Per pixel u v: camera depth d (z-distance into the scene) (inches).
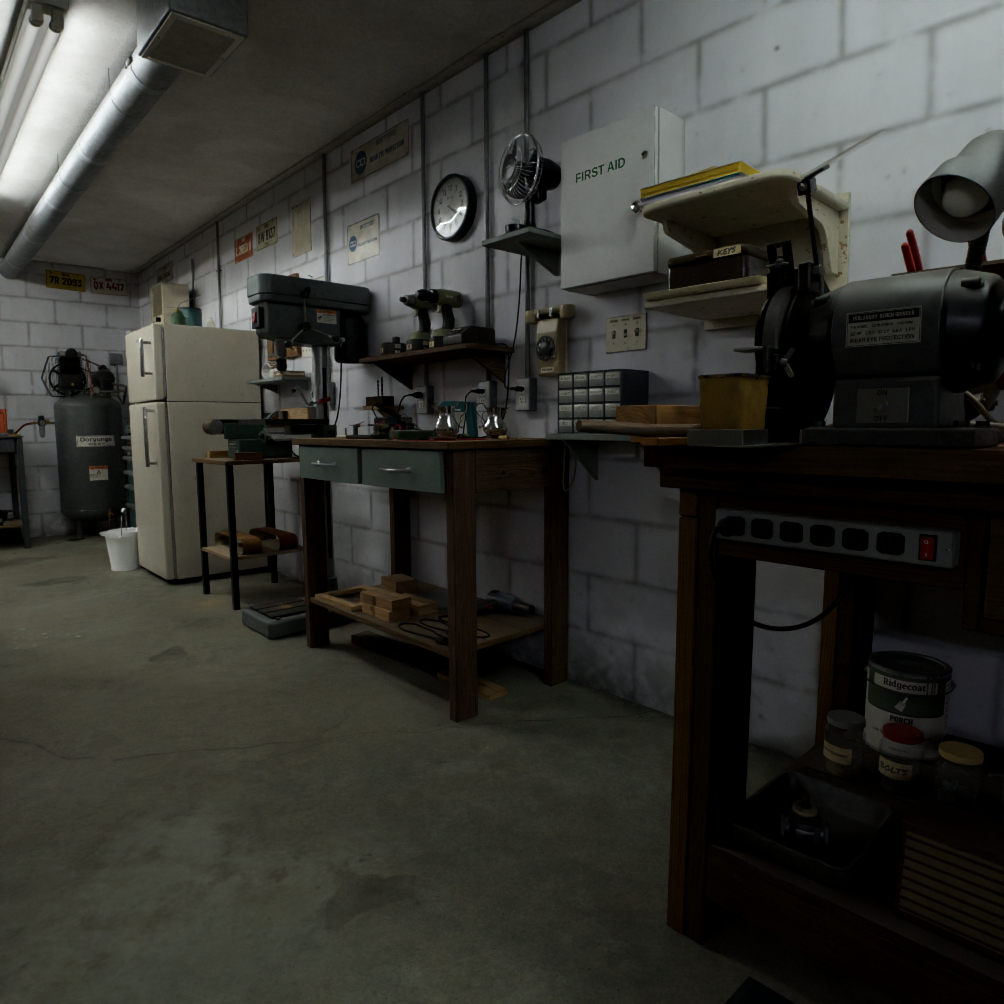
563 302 92.58
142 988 42.61
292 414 121.40
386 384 126.11
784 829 44.65
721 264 61.71
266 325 114.45
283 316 115.94
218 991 42.56
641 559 86.36
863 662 64.00
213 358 156.72
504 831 60.47
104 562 181.82
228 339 158.73
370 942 47.07
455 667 82.24
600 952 46.07
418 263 116.01
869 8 61.47
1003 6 53.90
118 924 48.34
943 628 61.49
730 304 65.93
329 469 100.08
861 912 38.42
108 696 90.70
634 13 80.36
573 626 95.97
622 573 88.79
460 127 105.31
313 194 141.11
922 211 33.16
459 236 106.27
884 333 31.18
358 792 67.06
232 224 173.54
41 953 45.26
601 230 79.55
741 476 40.03
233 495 132.19
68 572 169.13
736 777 47.68
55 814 62.38
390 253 121.95
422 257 113.60
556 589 93.55
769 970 44.13
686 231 70.29
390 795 66.52
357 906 50.74
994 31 54.57
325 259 137.73
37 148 128.65
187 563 156.25
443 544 116.98
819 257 36.12
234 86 107.28
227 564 162.72
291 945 46.69
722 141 73.61
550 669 94.25
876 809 46.86
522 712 85.99
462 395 110.06
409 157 115.62
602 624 92.00
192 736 79.09
